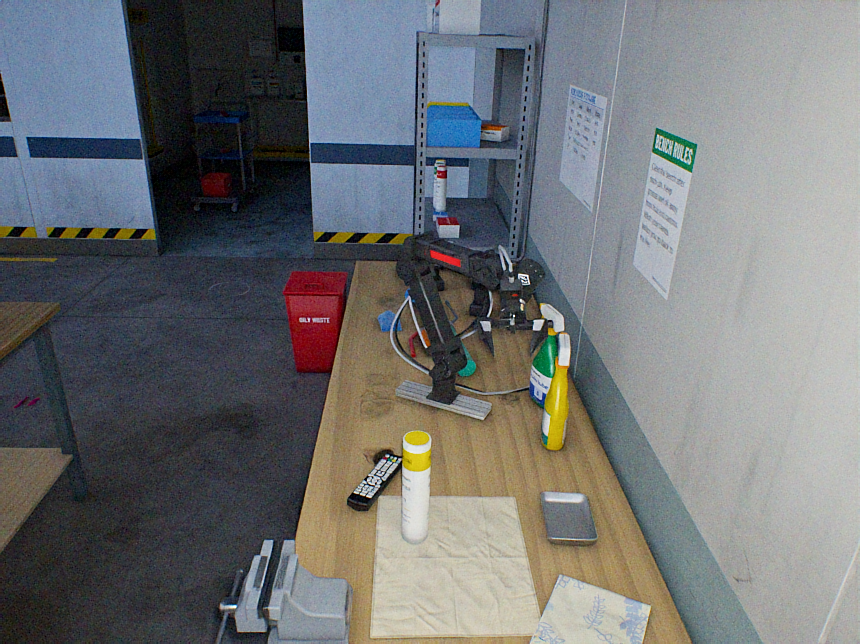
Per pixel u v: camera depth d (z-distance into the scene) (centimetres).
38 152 500.9
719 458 103.5
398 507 135.3
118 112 491.2
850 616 72.2
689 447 114.5
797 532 82.5
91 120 492.9
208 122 657.0
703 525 108.6
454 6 248.8
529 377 187.8
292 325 353.2
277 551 106.3
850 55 73.6
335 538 126.7
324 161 512.2
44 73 477.5
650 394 133.1
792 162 84.8
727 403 101.2
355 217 532.6
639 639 107.0
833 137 76.5
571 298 197.6
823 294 78.1
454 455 152.5
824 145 78.2
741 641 95.6
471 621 109.8
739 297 98.0
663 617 111.7
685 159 117.4
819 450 78.4
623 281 150.7
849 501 72.9
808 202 81.3
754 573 92.5
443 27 251.6
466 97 496.0
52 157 502.9
